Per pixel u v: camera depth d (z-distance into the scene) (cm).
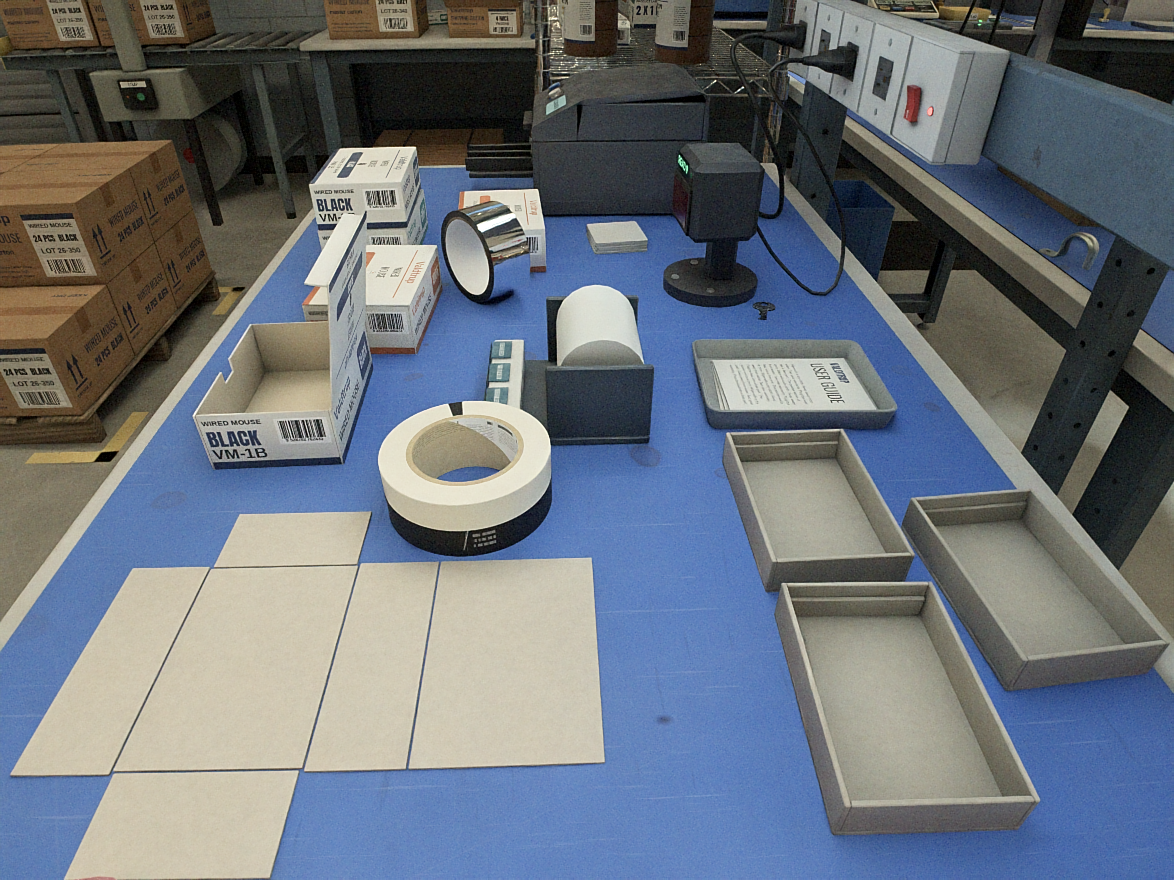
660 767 38.2
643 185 102.3
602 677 42.7
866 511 53.3
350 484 56.6
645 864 34.2
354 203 83.7
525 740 39.2
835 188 278.6
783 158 227.0
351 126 407.2
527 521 51.3
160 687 41.5
